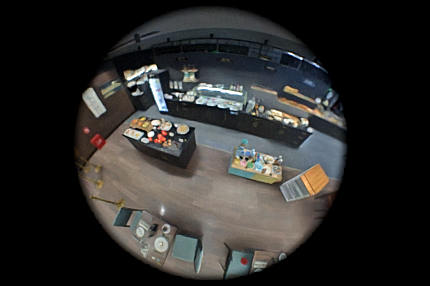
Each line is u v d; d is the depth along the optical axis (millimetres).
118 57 2522
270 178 2038
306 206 1882
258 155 2287
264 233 1631
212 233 1692
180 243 1245
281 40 911
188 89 3618
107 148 2950
